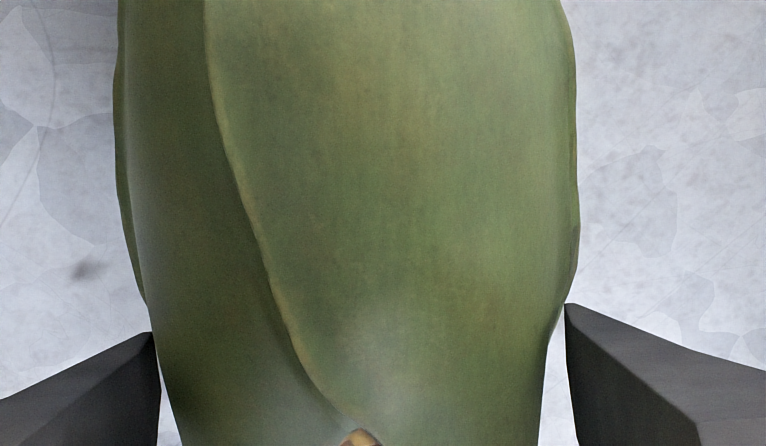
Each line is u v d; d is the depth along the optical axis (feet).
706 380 0.769
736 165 1.059
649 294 1.090
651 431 0.775
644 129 1.040
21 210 1.010
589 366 0.873
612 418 0.842
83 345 1.053
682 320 1.102
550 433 1.126
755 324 1.110
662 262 1.082
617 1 1.003
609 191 1.055
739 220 1.076
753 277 1.095
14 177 1.000
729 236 1.080
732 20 1.017
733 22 1.018
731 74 1.032
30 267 1.026
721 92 1.036
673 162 1.052
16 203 1.008
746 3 1.014
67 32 0.967
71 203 1.012
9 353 1.049
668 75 1.027
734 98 1.039
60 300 1.038
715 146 1.051
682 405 0.733
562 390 1.113
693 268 1.086
